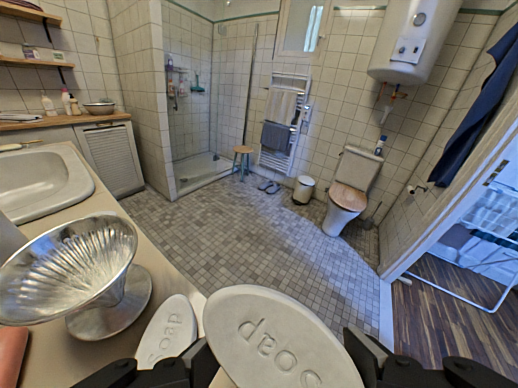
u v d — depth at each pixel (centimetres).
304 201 193.6
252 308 7.7
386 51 87.6
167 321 14.6
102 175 129.0
